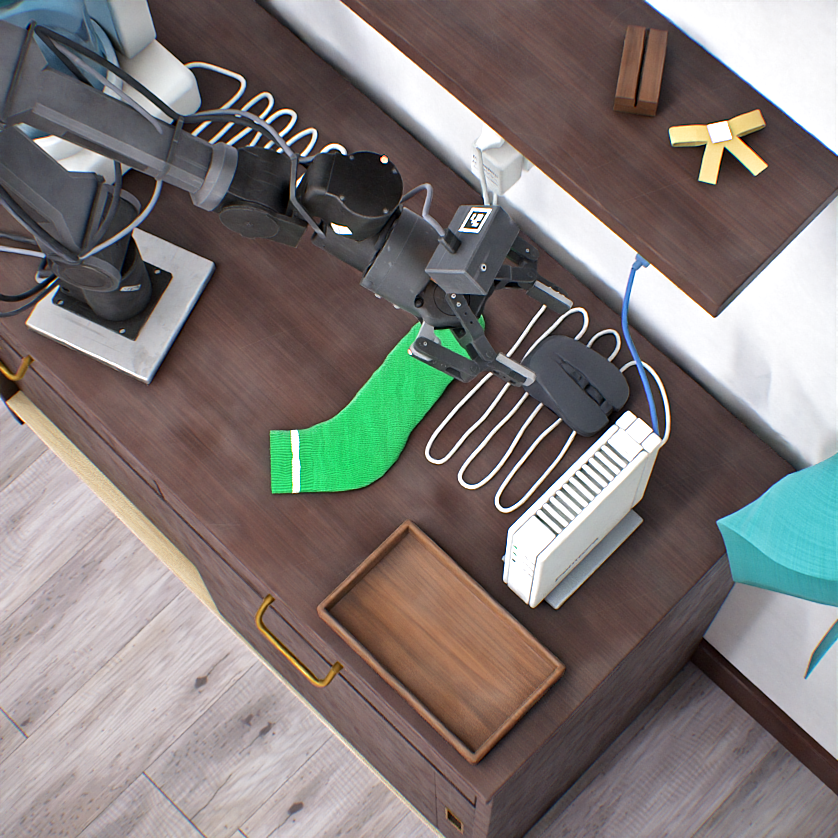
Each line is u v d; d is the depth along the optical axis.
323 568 1.621
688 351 1.700
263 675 2.445
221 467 1.656
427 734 1.567
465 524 1.635
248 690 2.438
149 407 1.678
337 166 1.388
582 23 1.278
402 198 1.445
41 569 2.500
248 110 1.791
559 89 1.259
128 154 1.376
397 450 1.654
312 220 1.413
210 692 2.437
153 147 1.385
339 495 1.646
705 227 1.220
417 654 1.587
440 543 1.629
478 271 1.372
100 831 2.370
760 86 1.253
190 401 1.679
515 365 1.467
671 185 1.231
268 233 1.449
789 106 1.243
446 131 1.760
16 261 1.733
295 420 1.672
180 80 1.725
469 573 1.619
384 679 1.580
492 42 1.273
